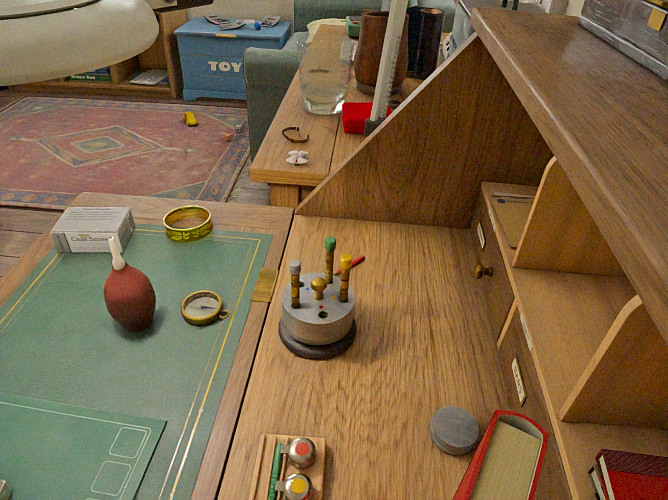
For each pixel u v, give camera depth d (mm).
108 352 494
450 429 423
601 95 311
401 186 664
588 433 348
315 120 989
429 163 638
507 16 501
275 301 564
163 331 520
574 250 480
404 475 402
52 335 508
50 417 427
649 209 197
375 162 645
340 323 481
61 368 475
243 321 536
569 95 307
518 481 212
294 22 2908
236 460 407
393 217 698
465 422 429
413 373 489
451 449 413
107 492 376
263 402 454
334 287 512
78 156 2382
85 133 2596
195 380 471
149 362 486
